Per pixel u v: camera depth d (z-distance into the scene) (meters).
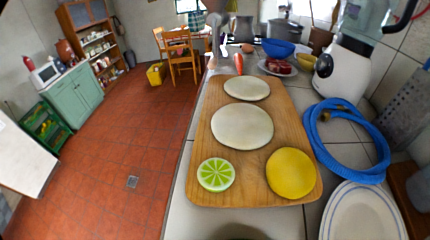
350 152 0.199
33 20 0.612
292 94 0.330
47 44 0.941
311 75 0.414
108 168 1.134
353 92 0.239
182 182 0.191
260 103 0.281
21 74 0.676
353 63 0.208
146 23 2.440
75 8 1.022
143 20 2.377
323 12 0.467
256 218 0.151
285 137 0.219
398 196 0.107
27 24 0.557
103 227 0.731
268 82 0.340
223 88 0.324
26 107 0.810
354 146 0.207
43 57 0.938
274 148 0.206
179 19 2.420
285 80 0.380
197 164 0.194
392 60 0.193
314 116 0.247
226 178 0.154
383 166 0.133
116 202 0.904
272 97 0.295
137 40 2.746
